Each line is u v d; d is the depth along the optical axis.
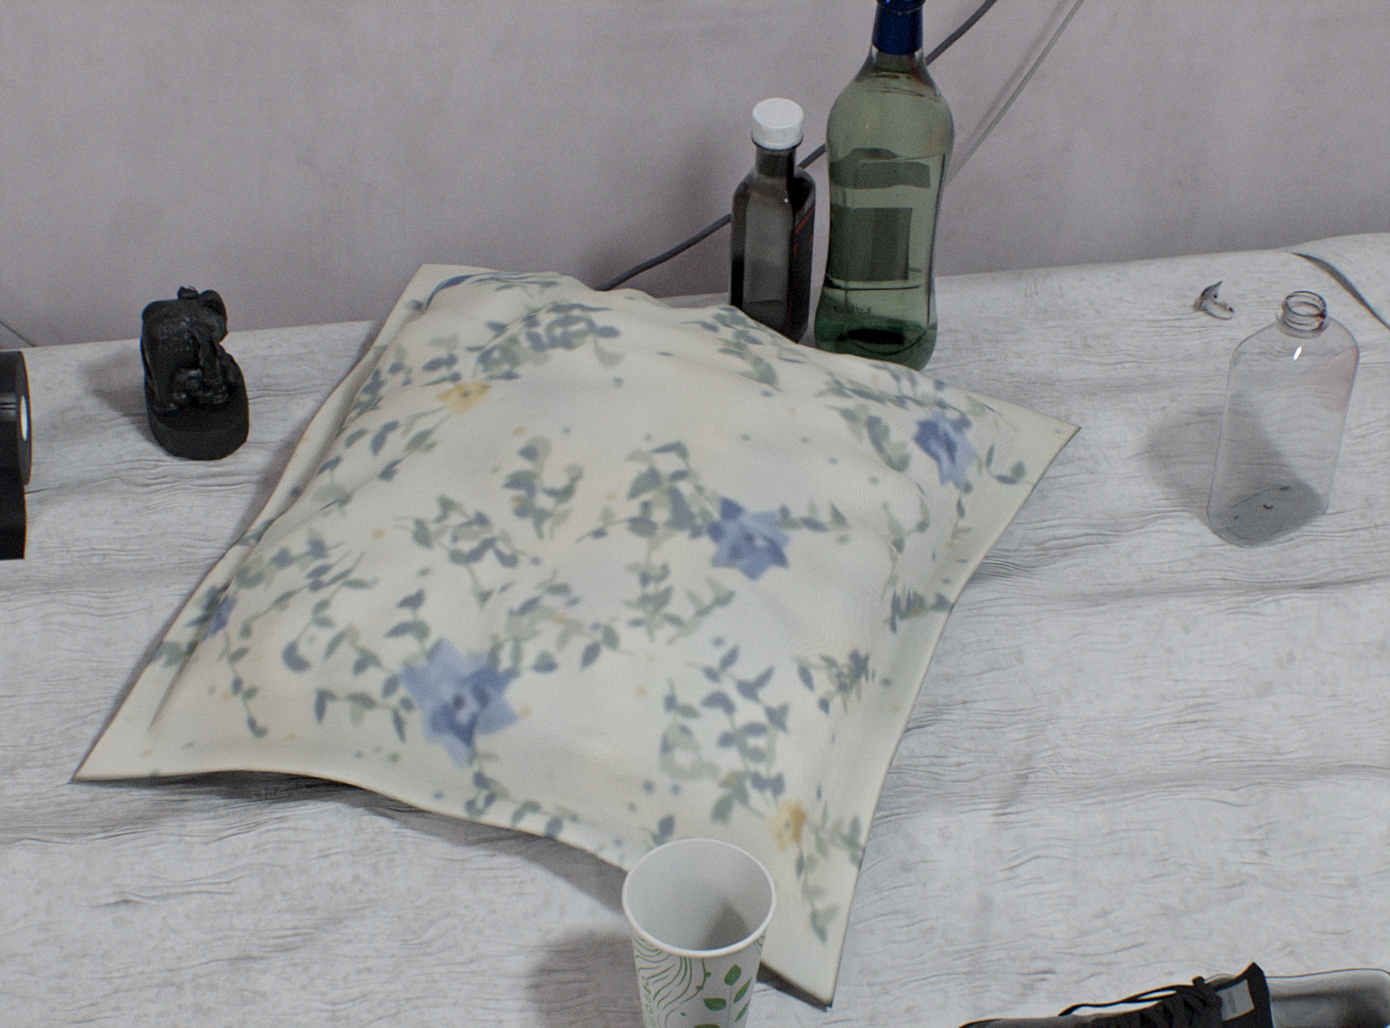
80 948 1.878
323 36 2.241
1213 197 2.449
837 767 1.919
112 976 1.864
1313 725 2.024
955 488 2.087
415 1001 1.856
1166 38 2.347
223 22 2.221
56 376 2.230
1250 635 2.056
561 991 1.864
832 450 2.021
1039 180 2.414
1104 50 2.346
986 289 2.323
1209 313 2.306
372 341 2.264
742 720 1.883
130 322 2.375
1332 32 2.366
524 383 2.042
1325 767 1.983
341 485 2.015
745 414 2.027
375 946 1.884
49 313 2.359
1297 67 2.382
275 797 1.951
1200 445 2.199
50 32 2.206
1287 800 1.949
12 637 2.034
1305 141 2.427
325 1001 1.855
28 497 2.145
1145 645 2.051
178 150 2.284
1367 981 1.787
